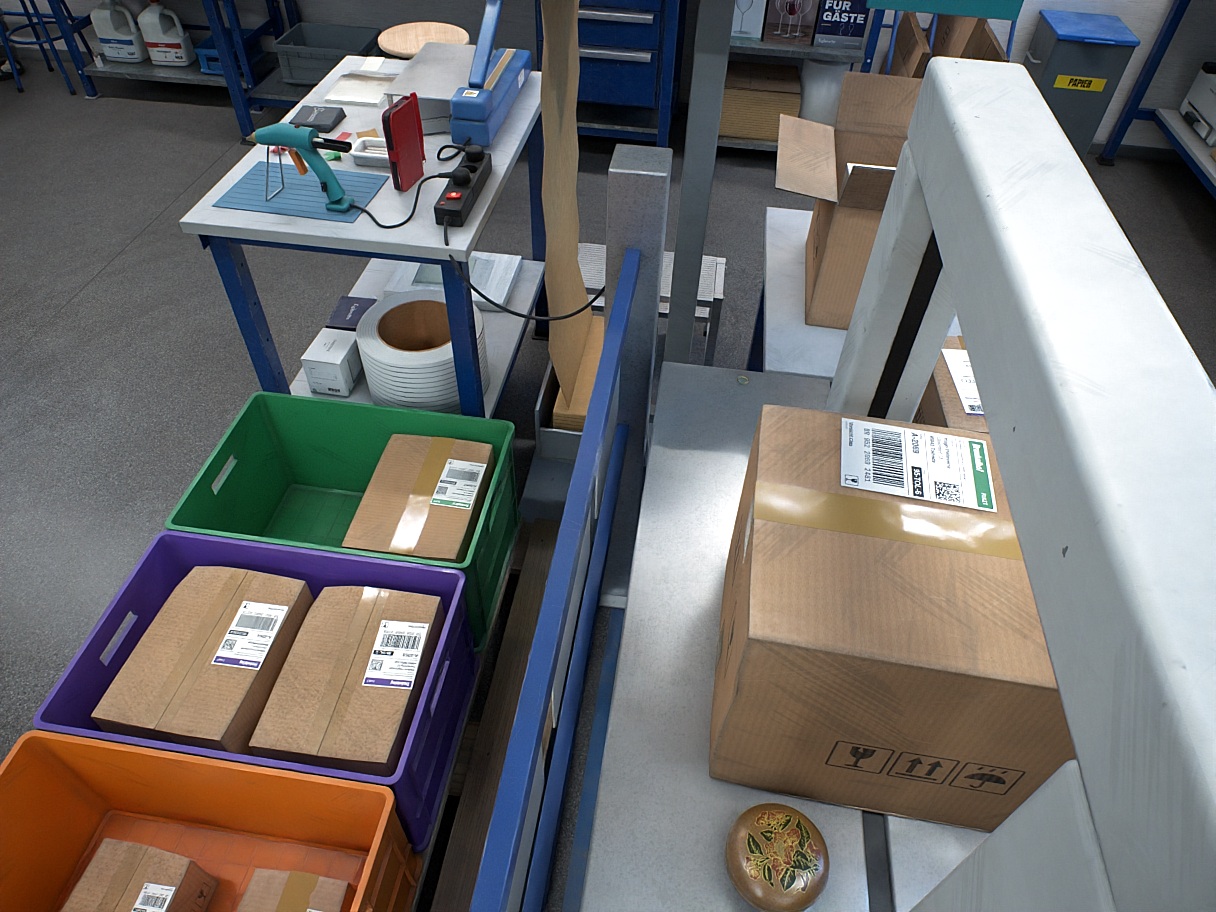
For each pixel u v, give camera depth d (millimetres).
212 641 1396
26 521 2096
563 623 819
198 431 2348
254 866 1393
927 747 749
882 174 1318
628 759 898
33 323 2675
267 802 1295
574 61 1582
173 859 1278
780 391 1344
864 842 849
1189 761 311
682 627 1019
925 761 768
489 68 1991
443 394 1918
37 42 3778
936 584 714
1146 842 329
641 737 916
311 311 2771
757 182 3532
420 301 2009
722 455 1235
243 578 1488
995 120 715
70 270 2896
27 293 2791
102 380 2489
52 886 1322
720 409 1308
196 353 2594
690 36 3739
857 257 1485
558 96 1464
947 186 711
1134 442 428
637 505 1735
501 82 1933
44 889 1304
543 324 2669
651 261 1300
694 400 1321
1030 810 428
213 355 2590
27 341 2608
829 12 3183
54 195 3262
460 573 1471
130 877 1255
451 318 1689
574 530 881
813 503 775
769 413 864
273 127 1524
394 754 1293
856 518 764
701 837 842
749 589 708
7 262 2919
